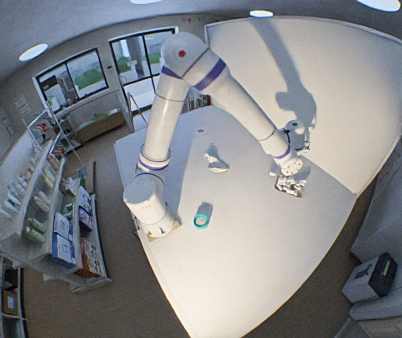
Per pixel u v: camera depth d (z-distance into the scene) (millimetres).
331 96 698
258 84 1185
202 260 667
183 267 648
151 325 844
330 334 525
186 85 493
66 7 668
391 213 616
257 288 538
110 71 2732
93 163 2477
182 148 1313
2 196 481
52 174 1121
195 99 3505
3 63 717
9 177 595
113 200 1853
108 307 924
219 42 1265
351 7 683
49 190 962
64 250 778
